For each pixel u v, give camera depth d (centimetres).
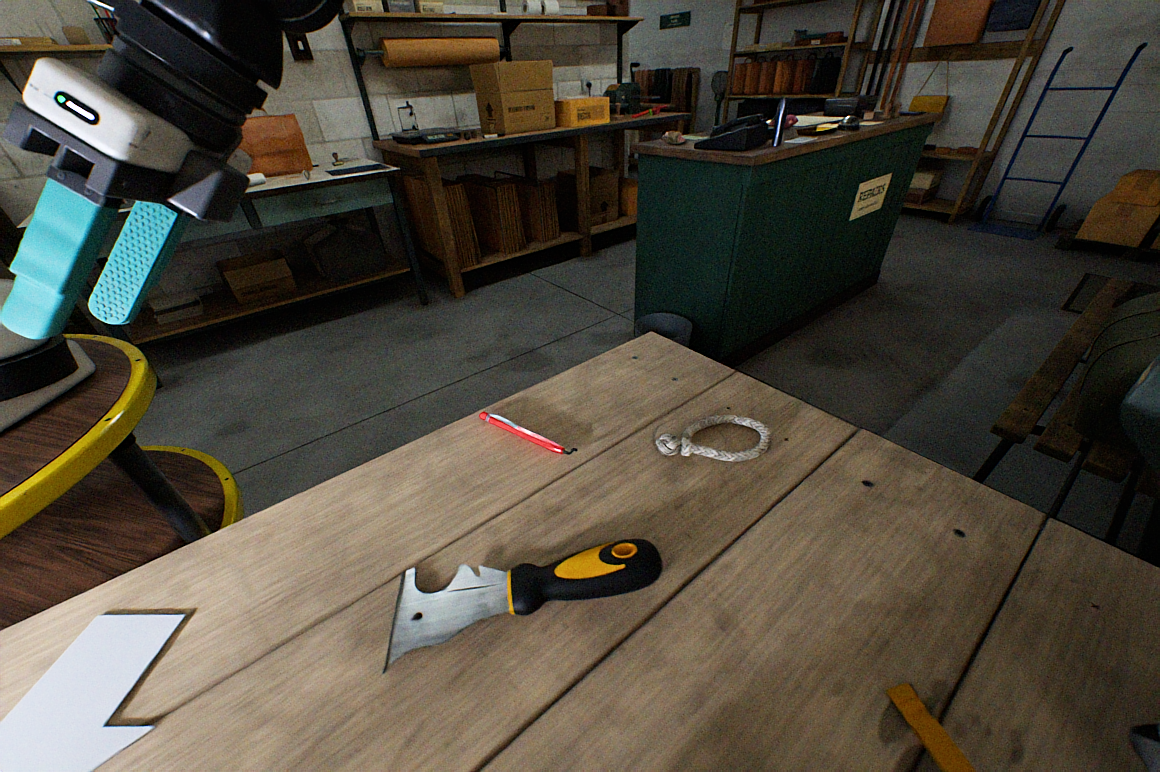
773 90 434.8
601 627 30.9
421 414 193.1
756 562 34.4
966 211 385.2
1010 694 26.5
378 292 309.0
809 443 44.7
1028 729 25.1
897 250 325.8
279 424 192.3
